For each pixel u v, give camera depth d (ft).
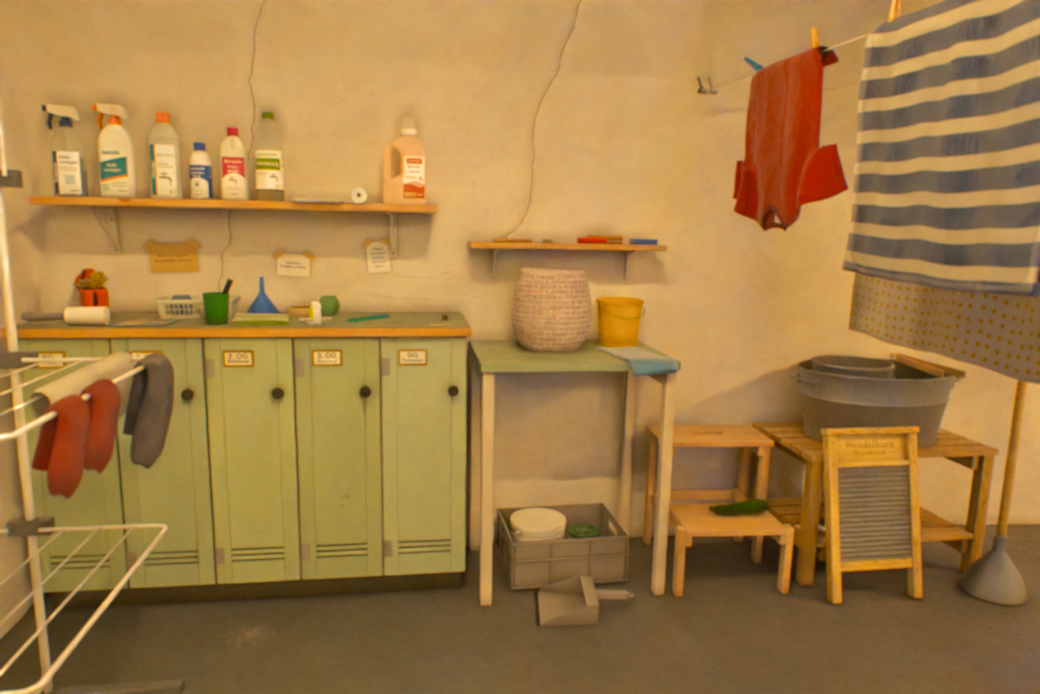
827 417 8.092
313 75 6.917
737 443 8.161
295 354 6.872
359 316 7.704
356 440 7.104
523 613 7.259
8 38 6.350
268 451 6.991
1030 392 9.467
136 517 6.904
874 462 7.664
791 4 6.675
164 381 4.908
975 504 8.148
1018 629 7.109
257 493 7.044
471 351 7.959
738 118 7.766
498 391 8.529
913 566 7.670
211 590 7.359
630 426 8.683
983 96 3.773
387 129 7.386
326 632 6.846
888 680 6.258
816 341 9.054
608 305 7.952
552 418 8.694
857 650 6.708
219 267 7.767
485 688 6.056
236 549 7.132
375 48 6.771
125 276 7.651
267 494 7.061
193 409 6.815
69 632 6.743
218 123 7.135
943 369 8.146
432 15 6.526
